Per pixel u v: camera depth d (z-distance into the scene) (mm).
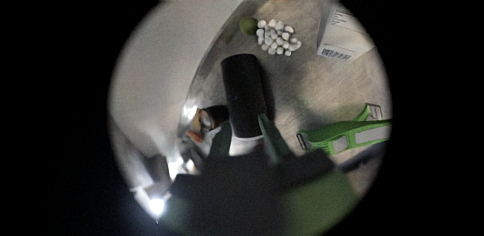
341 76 155
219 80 352
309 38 170
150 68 175
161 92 279
